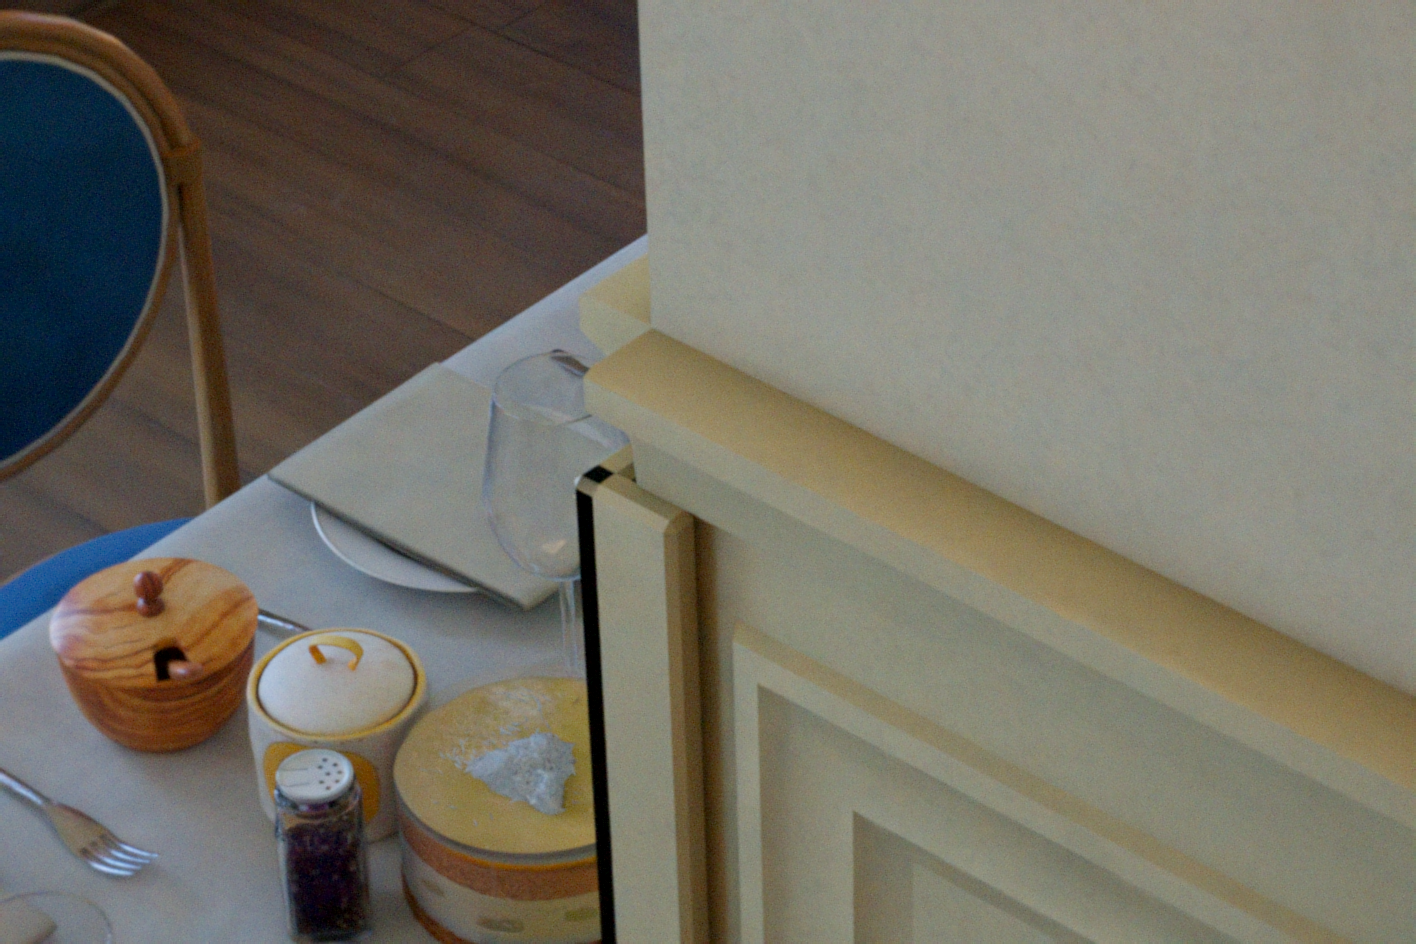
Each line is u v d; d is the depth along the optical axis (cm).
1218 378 123.0
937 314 130.1
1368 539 121.9
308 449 251.3
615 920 155.1
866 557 136.0
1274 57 115.5
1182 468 125.9
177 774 231.5
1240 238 119.7
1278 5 114.5
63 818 227.4
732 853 150.6
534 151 420.7
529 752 219.9
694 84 132.8
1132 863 134.2
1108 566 129.2
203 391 295.3
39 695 237.0
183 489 376.7
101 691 228.5
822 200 131.3
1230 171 118.7
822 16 127.2
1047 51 121.4
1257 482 124.0
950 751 138.2
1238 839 131.2
